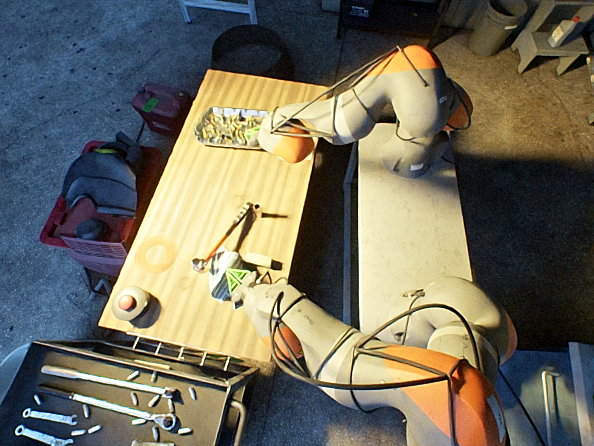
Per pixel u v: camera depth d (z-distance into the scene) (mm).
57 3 2990
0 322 1847
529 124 2420
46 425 966
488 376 580
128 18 2905
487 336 659
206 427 963
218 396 996
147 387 989
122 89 2562
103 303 1890
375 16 2706
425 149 1280
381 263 1268
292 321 642
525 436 1118
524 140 2360
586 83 2586
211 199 1227
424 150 1283
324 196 2175
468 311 773
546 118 2443
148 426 965
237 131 1339
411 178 1424
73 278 1950
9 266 1980
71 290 1921
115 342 1469
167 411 980
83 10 2950
